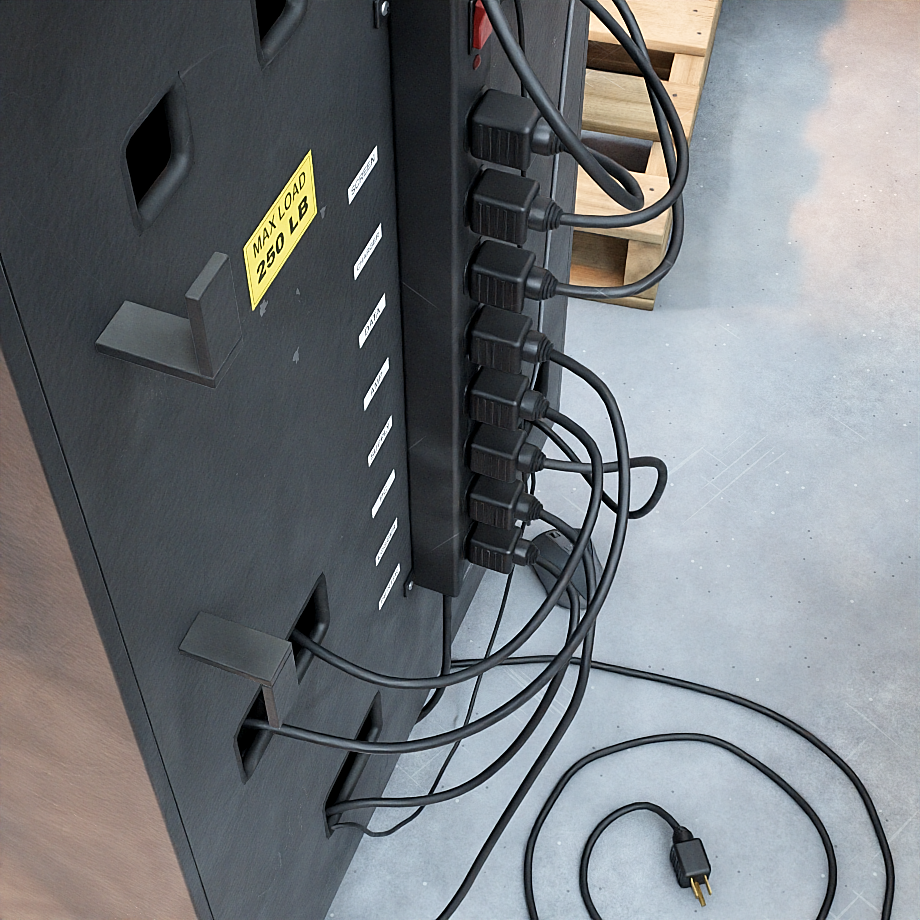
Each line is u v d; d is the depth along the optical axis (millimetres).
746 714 1518
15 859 973
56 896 1001
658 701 1526
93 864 921
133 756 767
